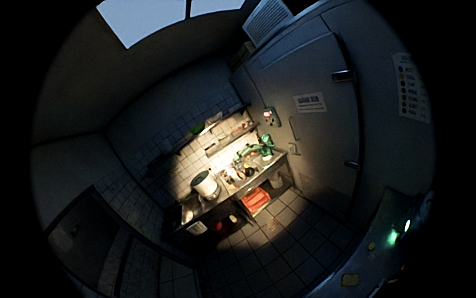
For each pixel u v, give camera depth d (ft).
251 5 2.009
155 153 5.545
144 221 4.205
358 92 1.338
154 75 3.953
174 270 5.032
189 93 5.425
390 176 1.166
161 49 2.656
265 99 4.486
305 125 3.178
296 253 3.606
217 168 6.910
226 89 5.986
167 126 5.464
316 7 0.682
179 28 2.132
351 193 2.518
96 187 2.540
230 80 5.762
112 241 3.664
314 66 1.748
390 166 1.138
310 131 3.126
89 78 1.198
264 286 2.933
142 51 2.125
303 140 3.648
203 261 5.208
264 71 3.148
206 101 5.815
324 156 3.097
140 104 4.669
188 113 5.670
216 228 6.073
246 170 5.334
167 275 4.717
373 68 0.723
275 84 3.175
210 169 6.619
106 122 3.819
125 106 4.305
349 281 0.615
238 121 6.654
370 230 1.080
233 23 2.999
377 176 1.595
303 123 3.206
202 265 4.972
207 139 6.331
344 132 2.041
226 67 5.640
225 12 2.164
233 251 5.179
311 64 1.774
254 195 6.947
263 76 3.350
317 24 1.027
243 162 6.556
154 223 4.765
